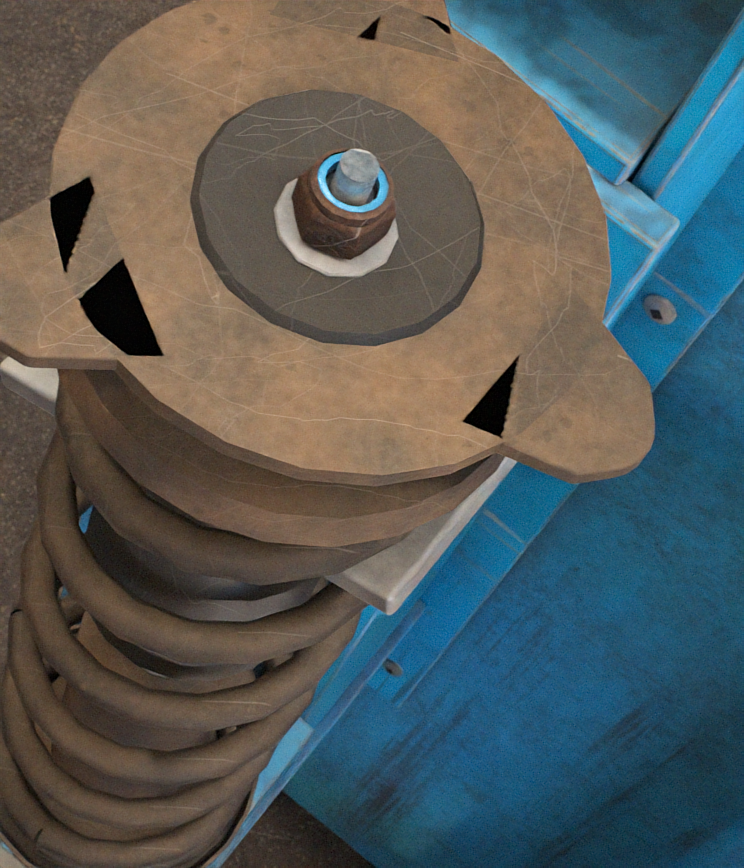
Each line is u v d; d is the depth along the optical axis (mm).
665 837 1148
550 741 1154
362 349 354
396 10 395
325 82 381
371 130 379
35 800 656
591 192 385
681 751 1062
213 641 455
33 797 657
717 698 999
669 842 1149
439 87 388
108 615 459
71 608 646
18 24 1912
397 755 1313
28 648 569
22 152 1842
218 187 362
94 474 417
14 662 567
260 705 505
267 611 478
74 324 341
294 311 353
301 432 342
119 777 551
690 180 538
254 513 369
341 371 350
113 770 550
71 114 362
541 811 1231
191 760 551
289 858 1582
